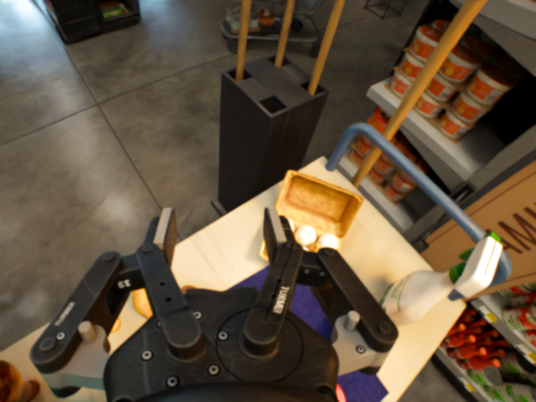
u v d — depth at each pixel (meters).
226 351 0.096
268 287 0.116
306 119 0.963
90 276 0.119
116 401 0.078
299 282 0.150
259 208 0.657
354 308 0.114
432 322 0.561
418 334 0.545
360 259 0.620
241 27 0.762
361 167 0.721
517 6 0.516
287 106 0.850
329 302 0.141
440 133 0.810
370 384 0.484
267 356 0.094
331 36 0.751
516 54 0.547
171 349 0.090
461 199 0.783
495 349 1.152
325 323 0.536
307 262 0.145
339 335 0.111
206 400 0.058
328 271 0.134
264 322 0.098
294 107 0.854
